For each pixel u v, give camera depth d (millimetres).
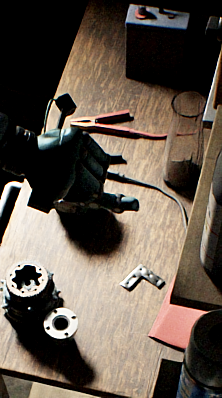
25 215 1564
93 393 1410
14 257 1523
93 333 1443
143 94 1685
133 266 1501
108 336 1439
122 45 1749
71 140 985
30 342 1441
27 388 2278
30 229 1549
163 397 928
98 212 1559
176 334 1425
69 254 1520
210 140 1115
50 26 2032
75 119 1645
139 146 1625
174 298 1012
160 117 1655
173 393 930
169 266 1497
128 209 1062
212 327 737
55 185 981
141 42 1609
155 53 1627
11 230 1550
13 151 980
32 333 1449
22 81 2220
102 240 1530
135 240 1526
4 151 983
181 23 1561
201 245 1012
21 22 2030
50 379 1408
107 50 1745
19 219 1561
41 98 2272
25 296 1382
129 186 1582
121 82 1702
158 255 1508
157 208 1556
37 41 2085
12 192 2584
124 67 1721
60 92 1699
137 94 1685
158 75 1679
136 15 1572
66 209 1505
